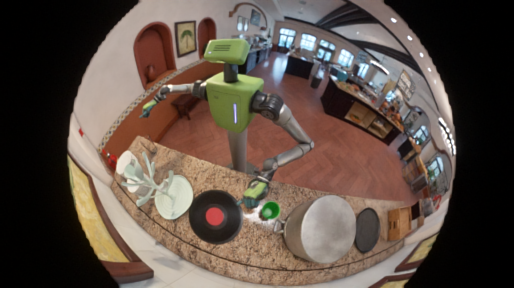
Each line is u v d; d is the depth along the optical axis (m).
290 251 0.462
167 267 0.205
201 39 1.829
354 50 6.327
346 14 1.417
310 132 2.357
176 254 0.355
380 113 2.178
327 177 1.783
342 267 0.375
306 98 3.281
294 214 0.496
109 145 0.649
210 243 0.440
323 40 7.038
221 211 0.546
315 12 2.727
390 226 0.485
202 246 0.423
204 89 0.526
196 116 2.238
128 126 0.969
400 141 3.586
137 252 0.151
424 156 2.101
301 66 4.156
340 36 5.183
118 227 0.166
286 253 0.455
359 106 2.744
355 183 1.767
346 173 1.874
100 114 0.377
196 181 0.617
